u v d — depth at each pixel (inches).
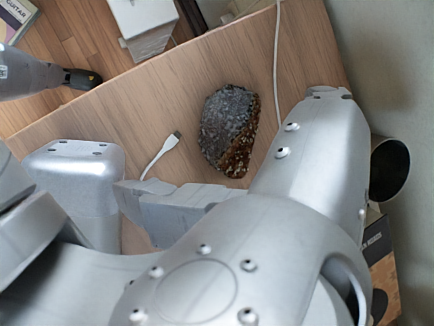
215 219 2.78
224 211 2.89
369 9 11.58
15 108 35.26
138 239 13.61
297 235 2.39
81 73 35.25
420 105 11.68
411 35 10.32
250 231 2.40
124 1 17.81
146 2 18.19
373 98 14.48
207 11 31.75
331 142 3.64
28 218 2.01
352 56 14.33
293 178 3.46
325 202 3.11
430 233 14.93
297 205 2.78
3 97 14.75
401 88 12.27
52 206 2.43
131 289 2.12
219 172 13.75
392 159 12.56
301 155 3.67
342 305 1.98
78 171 8.34
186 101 12.43
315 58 13.44
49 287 2.22
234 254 2.14
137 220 5.77
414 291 19.34
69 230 3.06
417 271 17.86
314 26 12.97
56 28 34.02
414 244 16.91
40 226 2.09
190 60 11.98
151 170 12.86
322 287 2.05
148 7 18.32
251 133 12.86
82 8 34.20
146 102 11.99
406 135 13.44
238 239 2.32
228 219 2.67
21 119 35.85
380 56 12.49
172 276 2.03
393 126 14.05
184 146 12.96
